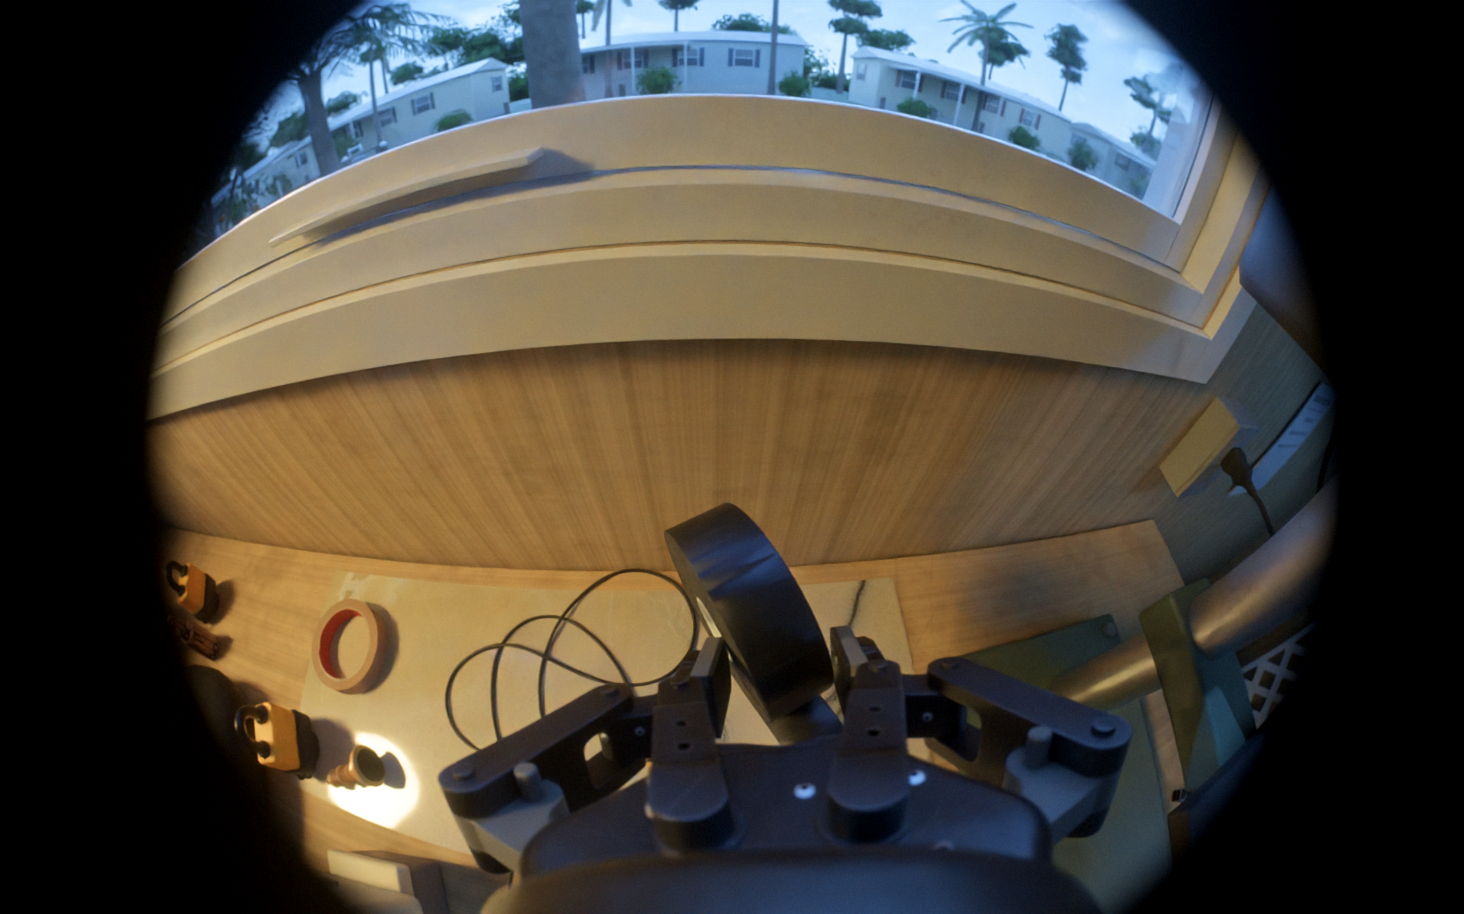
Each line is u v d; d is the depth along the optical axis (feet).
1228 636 0.431
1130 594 1.258
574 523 1.119
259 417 0.689
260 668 0.839
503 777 0.205
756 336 0.678
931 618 1.239
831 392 0.832
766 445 0.936
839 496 1.102
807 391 0.826
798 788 0.200
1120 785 0.735
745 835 0.166
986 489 1.143
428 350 0.621
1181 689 0.498
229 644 0.840
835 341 0.740
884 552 1.373
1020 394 0.859
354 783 0.719
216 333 0.484
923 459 1.012
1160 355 0.715
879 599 1.277
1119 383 0.839
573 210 0.530
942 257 0.622
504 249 0.557
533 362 0.720
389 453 0.853
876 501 1.135
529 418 0.821
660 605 1.239
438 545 1.188
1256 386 0.847
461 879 0.634
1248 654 2.734
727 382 0.797
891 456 0.994
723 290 0.611
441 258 0.544
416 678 0.990
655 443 0.906
